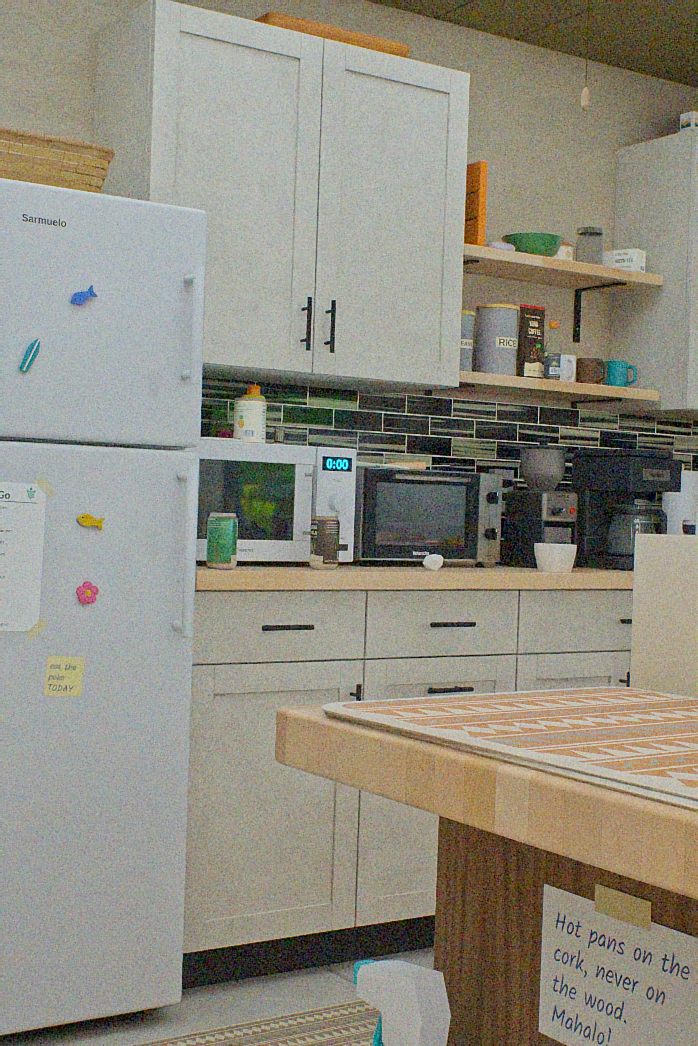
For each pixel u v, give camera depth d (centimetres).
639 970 90.3
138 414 287.3
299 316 351.0
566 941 96.0
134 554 287.7
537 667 359.9
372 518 354.9
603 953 93.0
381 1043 103.3
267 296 346.9
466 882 105.2
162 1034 290.4
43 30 348.3
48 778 279.2
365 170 361.2
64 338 278.4
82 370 280.6
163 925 293.5
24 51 345.9
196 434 294.4
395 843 338.8
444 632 343.8
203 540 325.0
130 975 289.8
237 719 314.8
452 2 397.1
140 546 288.3
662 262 432.9
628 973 91.1
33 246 274.5
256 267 345.1
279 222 348.2
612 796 75.0
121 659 286.8
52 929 280.5
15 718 275.2
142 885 290.7
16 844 276.0
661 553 116.0
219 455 326.6
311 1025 297.0
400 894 339.1
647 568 117.2
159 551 290.6
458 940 105.8
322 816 327.5
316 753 98.6
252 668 315.6
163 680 291.9
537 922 98.6
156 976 292.9
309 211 351.7
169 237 289.9
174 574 292.6
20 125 345.9
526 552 384.7
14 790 275.5
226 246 340.5
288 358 349.7
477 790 83.9
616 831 74.4
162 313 289.5
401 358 367.8
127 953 289.3
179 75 332.7
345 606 328.3
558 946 96.6
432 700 103.7
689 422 469.7
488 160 423.0
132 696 288.3
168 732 292.9
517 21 410.6
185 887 308.2
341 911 330.1
